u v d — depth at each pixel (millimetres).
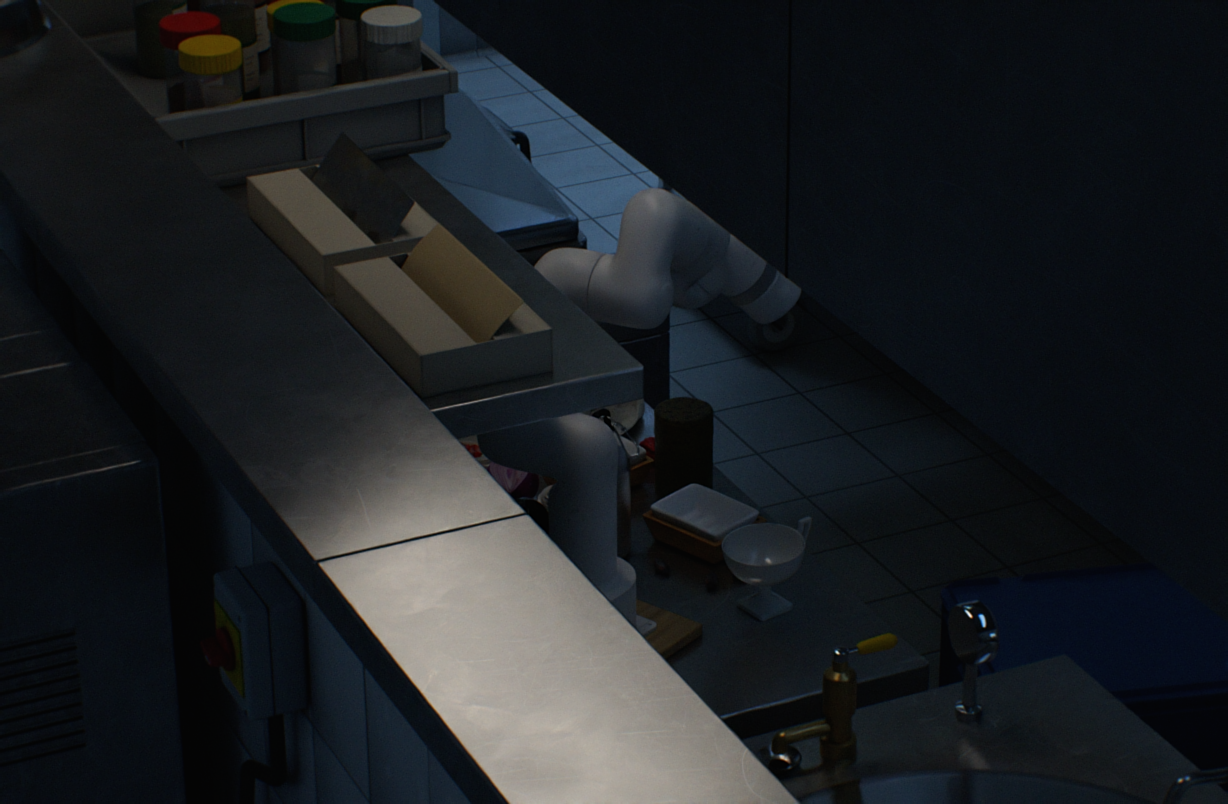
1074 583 5146
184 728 3545
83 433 3177
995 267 1912
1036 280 1872
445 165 5041
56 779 3220
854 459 6232
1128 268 1778
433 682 2612
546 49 2480
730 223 2238
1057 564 5854
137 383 3439
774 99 2137
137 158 3636
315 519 2863
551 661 2641
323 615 2975
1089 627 5021
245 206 3857
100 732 3220
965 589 5131
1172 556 1795
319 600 2797
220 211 3496
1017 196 1873
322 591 2784
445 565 2787
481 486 2918
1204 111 1680
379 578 2767
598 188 7467
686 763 2501
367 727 2922
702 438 4131
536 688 2603
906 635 5630
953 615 3654
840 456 6243
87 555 3134
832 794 3492
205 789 3512
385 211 3674
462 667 2633
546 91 8036
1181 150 1707
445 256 3547
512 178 5002
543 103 7961
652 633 3833
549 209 4893
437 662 2641
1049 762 3604
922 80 1949
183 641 3475
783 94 2124
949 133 1931
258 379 3120
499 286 3450
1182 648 4962
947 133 1933
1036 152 1843
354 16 4022
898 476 6167
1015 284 1895
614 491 3740
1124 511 1832
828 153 2081
